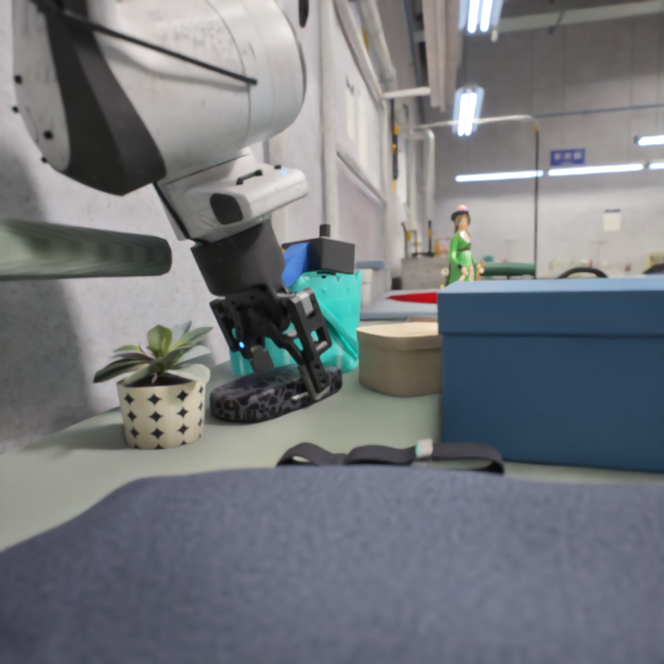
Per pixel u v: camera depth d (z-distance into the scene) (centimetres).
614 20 706.2
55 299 50.1
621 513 17.7
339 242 49.9
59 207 50.6
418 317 133.7
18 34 25.6
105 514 21.6
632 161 722.1
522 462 32.7
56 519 26.8
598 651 12.0
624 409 30.5
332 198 155.5
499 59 743.3
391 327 57.9
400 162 427.1
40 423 48.2
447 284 91.2
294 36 32.3
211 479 21.9
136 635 15.1
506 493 19.3
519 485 19.9
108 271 36.7
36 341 47.7
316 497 19.6
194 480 22.2
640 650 12.0
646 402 30.2
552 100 734.8
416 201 641.1
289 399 45.6
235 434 40.2
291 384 45.6
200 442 38.5
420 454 29.6
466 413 33.3
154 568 17.3
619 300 29.6
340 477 21.1
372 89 265.8
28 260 28.9
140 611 15.9
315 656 13.0
